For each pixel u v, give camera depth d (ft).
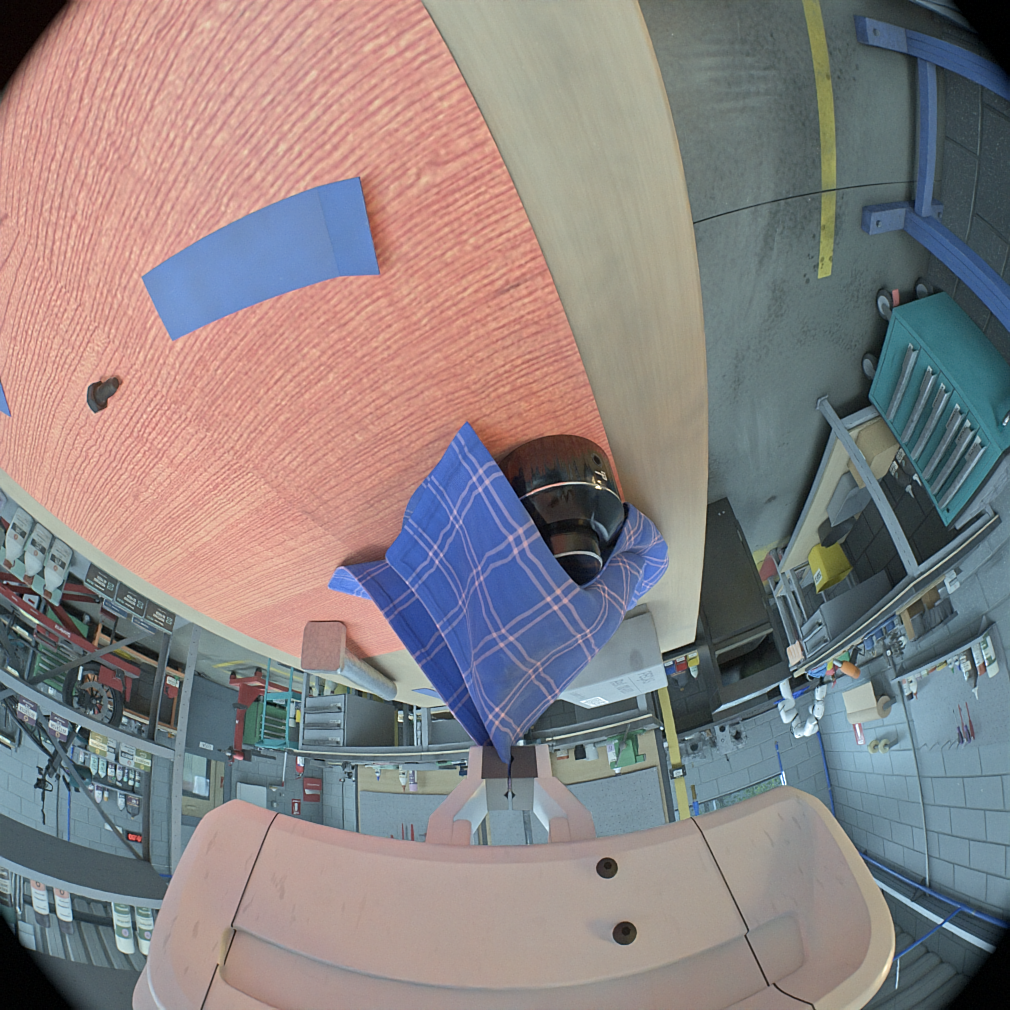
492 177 0.223
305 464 0.417
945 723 3.035
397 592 0.503
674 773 5.371
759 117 1.803
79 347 0.211
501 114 0.190
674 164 0.217
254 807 0.257
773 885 0.173
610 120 0.195
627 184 0.233
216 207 0.188
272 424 0.363
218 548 0.527
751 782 10.214
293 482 0.437
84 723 1.524
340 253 0.243
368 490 0.466
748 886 0.182
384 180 0.213
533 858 0.249
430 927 0.186
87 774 3.912
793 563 7.430
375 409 0.373
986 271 1.090
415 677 1.210
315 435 0.386
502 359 0.348
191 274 0.217
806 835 0.201
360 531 0.532
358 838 0.256
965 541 2.347
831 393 4.246
